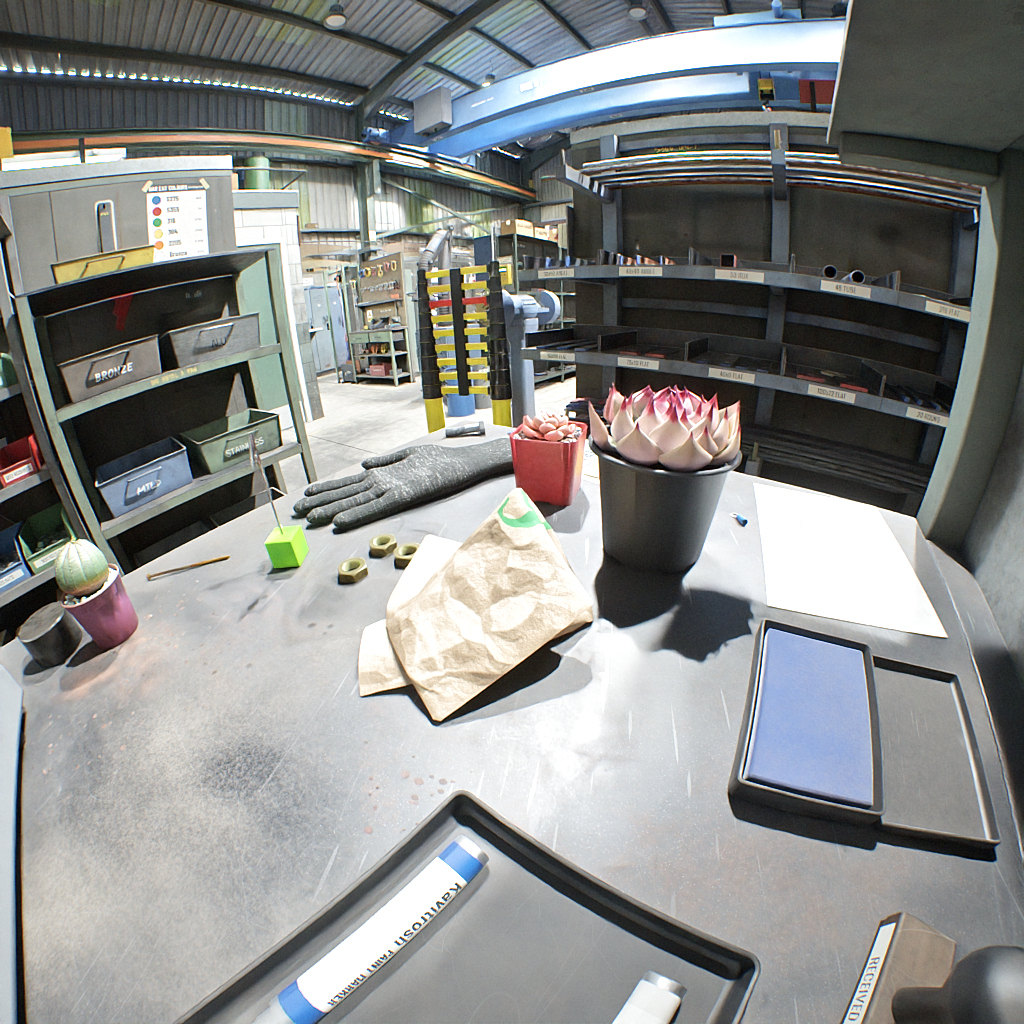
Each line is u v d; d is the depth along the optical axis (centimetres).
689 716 17.4
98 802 10.5
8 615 90.4
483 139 679.6
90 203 85.2
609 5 417.0
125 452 134.5
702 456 22.3
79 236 87.3
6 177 53.0
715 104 434.5
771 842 11.0
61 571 16.7
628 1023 5.5
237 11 262.5
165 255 123.2
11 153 51.0
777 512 34.4
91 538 106.5
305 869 10.8
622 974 7.5
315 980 6.3
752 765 13.3
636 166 125.2
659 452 23.1
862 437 150.0
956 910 5.6
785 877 9.5
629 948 8.3
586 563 29.5
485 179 924.8
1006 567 17.7
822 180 99.8
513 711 18.6
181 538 161.1
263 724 17.0
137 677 18.2
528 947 8.6
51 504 106.9
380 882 10.5
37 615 17.8
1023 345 16.6
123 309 116.1
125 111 297.1
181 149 374.7
